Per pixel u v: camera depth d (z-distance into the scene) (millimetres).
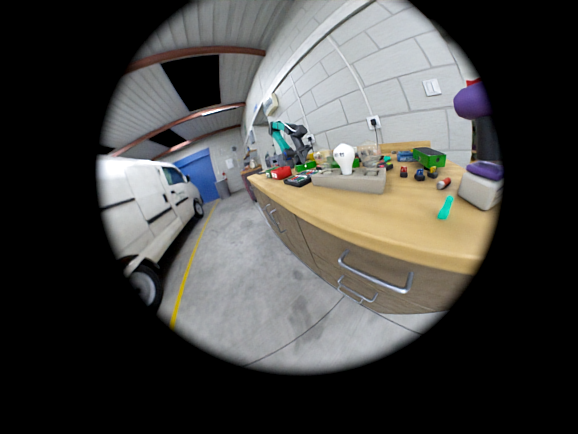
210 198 3587
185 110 1047
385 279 66
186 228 1248
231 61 726
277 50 639
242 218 1768
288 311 209
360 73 326
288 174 518
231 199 3257
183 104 841
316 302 267
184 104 868
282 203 284
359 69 312
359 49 211
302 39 371
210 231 1273
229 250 862
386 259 72
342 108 568
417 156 152
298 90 781
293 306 250
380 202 129
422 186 92
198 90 865
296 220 291
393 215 89
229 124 3427
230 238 1127
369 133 495
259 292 359
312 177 303
